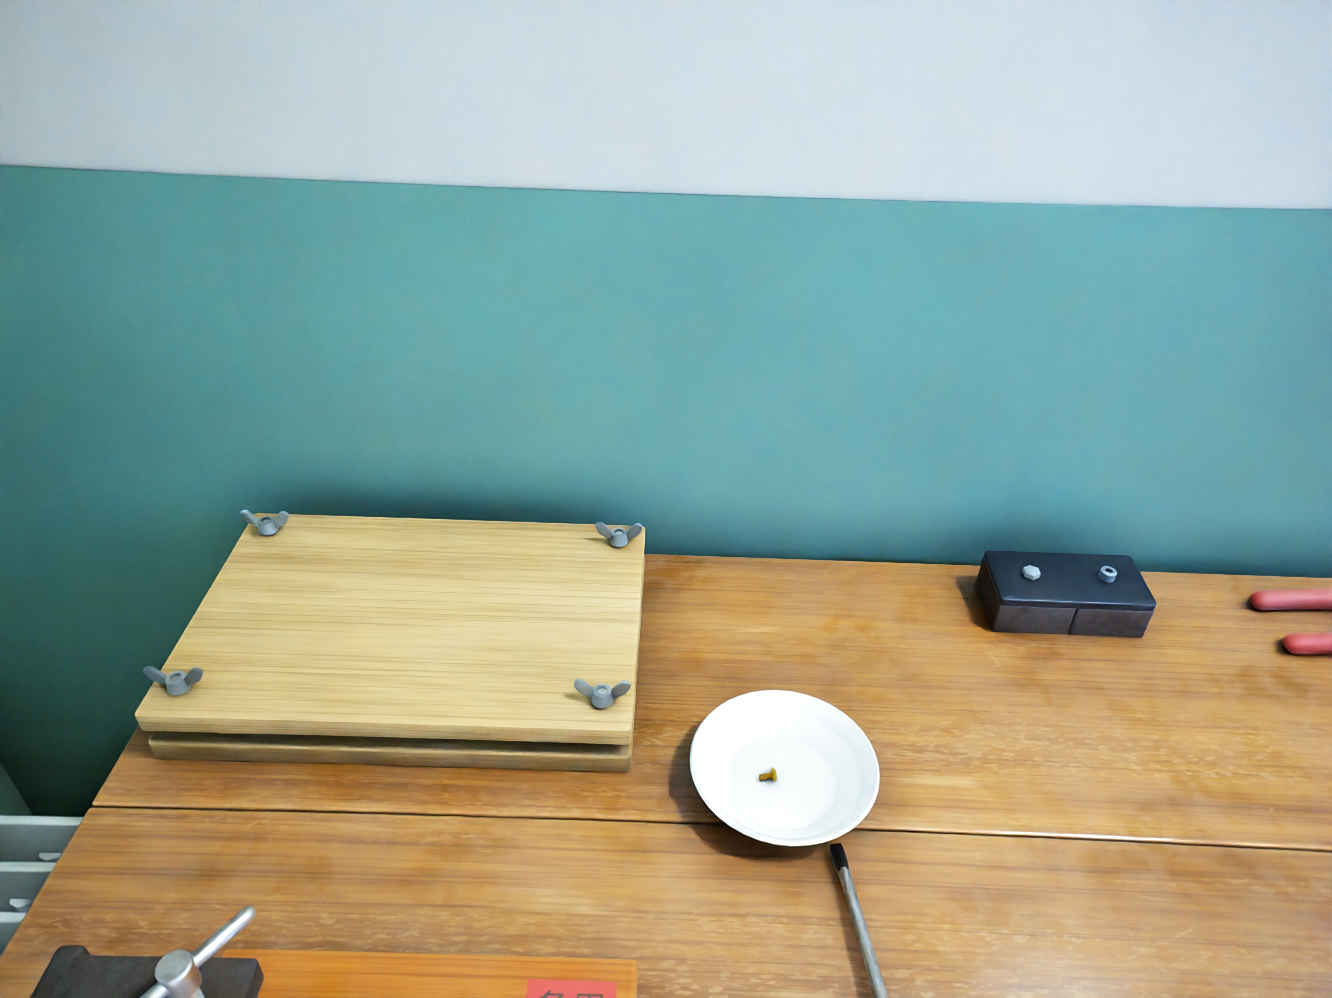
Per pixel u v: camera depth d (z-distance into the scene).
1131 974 0.477
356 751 0.553
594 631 0.597
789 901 0.501
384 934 0.482
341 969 0.450
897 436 0.666
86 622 0.790
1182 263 0.587
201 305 0.619
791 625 0.659
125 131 0.557
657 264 0.594
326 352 0.637
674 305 0.611
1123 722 0.600
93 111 0.551
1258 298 0.600
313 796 0.543
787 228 0.579
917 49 0.521
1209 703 0.614
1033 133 0.546
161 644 0.804
